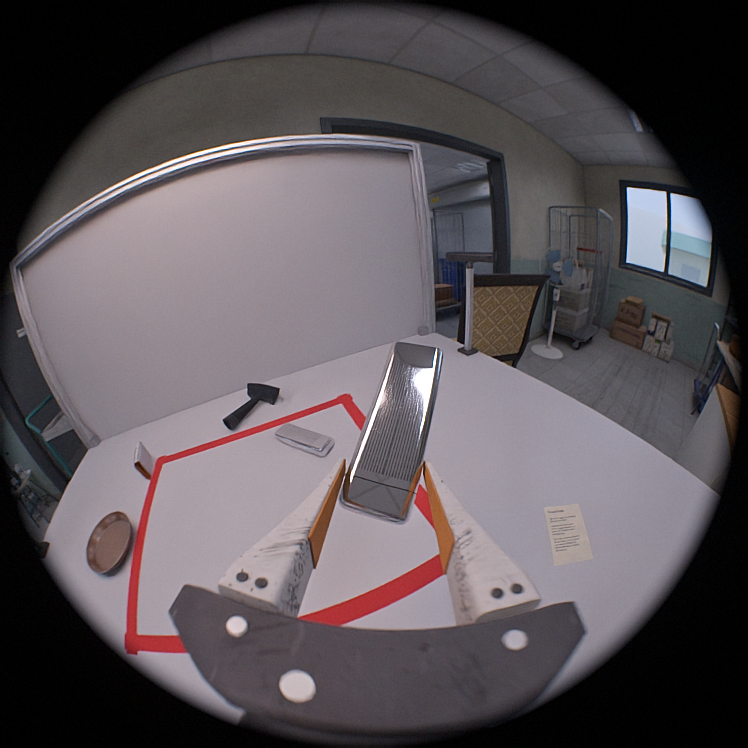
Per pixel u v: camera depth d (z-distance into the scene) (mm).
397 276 932
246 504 407
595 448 374
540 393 586
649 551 142
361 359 932
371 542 329
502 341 1177
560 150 1588
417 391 189
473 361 804
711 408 292
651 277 1647
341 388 763
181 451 555
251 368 830
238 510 394
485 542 73
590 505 276
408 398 186
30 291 261
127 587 190
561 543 243
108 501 362
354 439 553
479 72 728
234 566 58
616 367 1764
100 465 480
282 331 829
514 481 377
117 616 127
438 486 126
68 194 401
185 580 245
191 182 476
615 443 362
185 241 555
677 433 823
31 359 803
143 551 272
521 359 2215
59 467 941
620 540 193
